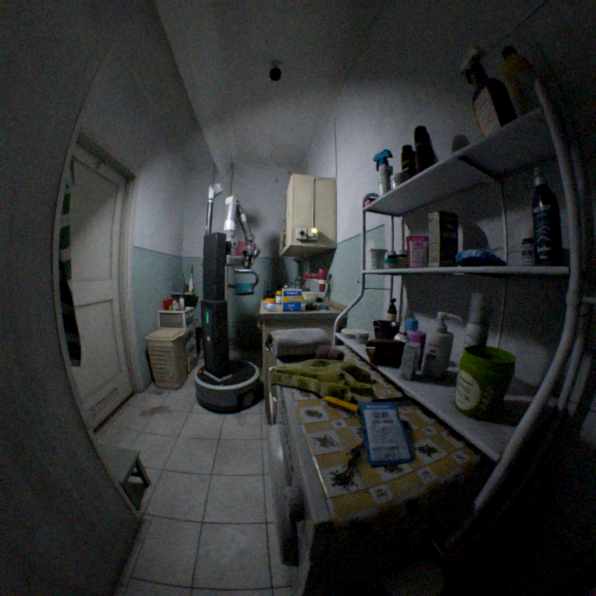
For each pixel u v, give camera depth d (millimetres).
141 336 1665
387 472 207
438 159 533
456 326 523
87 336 1034
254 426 1344
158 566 312
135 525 430
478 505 138
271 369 1255
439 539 238
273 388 1355
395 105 682
